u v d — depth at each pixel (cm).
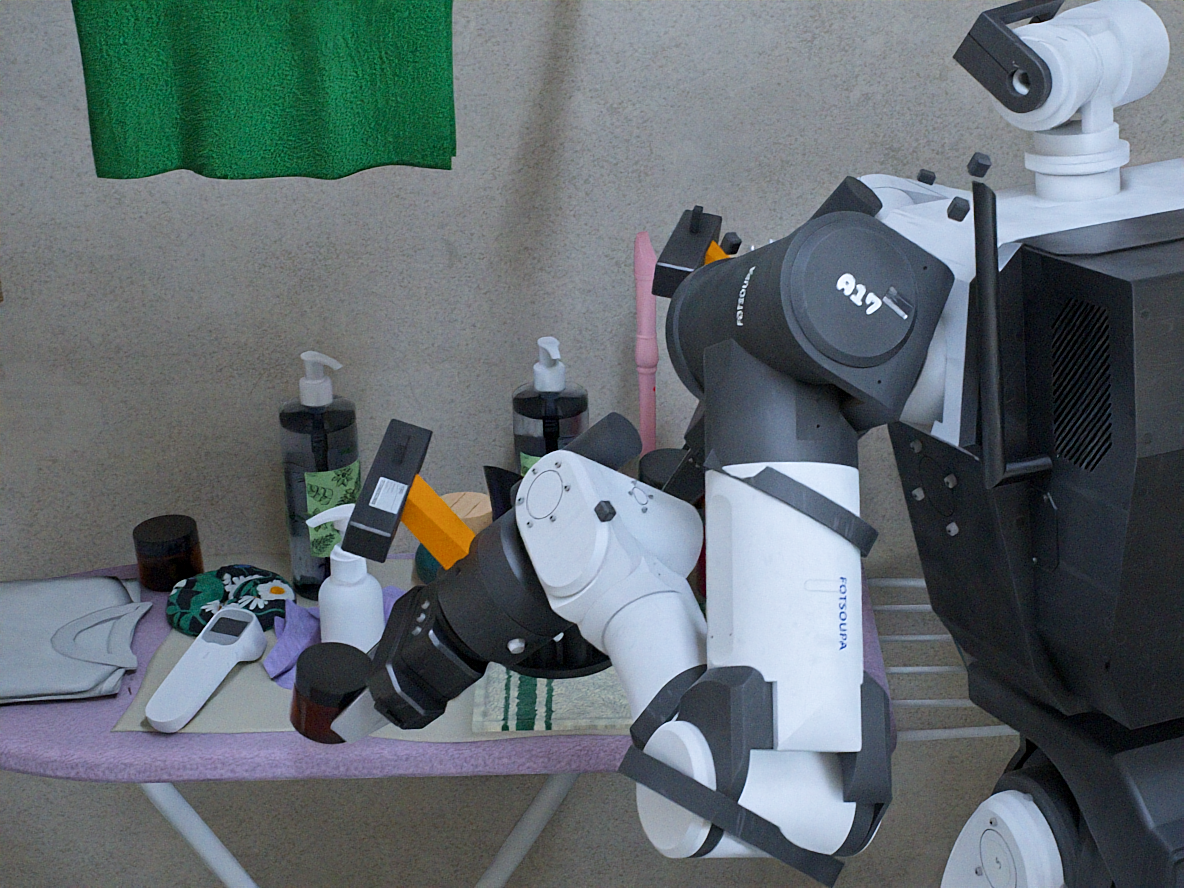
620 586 159.8
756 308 144.9
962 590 160.9
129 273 223.5
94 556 235.4
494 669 208.8
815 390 146.9
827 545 145.6
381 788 245.9
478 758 199.3
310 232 221.8
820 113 217.0
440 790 246.0
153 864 249.7
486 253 222.5
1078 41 154.0
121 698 207.3
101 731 202.8
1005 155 218.5
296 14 170.1
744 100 216.5
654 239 221.9
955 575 161.1
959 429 150.3
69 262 223.1
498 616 169.4
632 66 215.3
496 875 226.7
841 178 219.4
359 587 199.2
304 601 221.3
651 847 248.6
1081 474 146.4
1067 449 147.3
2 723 204.4
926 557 164.3
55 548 235.0
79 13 170.1
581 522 161.7
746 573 145.4
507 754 199.3
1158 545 144.6
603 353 226.5
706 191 220.0
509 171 219.3
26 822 247.6
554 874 250.0
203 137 172.8
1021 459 149.1
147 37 171.4
